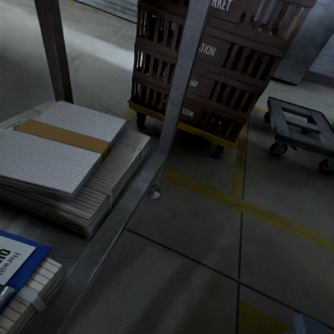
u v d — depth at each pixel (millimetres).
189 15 434
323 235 917
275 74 2634
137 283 609
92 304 553
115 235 441
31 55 1575
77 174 420
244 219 877
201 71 859
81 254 401
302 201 1051
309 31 2311
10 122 529
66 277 370
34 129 488
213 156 1165
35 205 406
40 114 536
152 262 660
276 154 1311
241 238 803
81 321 526
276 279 719
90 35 2303
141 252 675
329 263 819
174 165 1030
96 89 1433
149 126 1244
